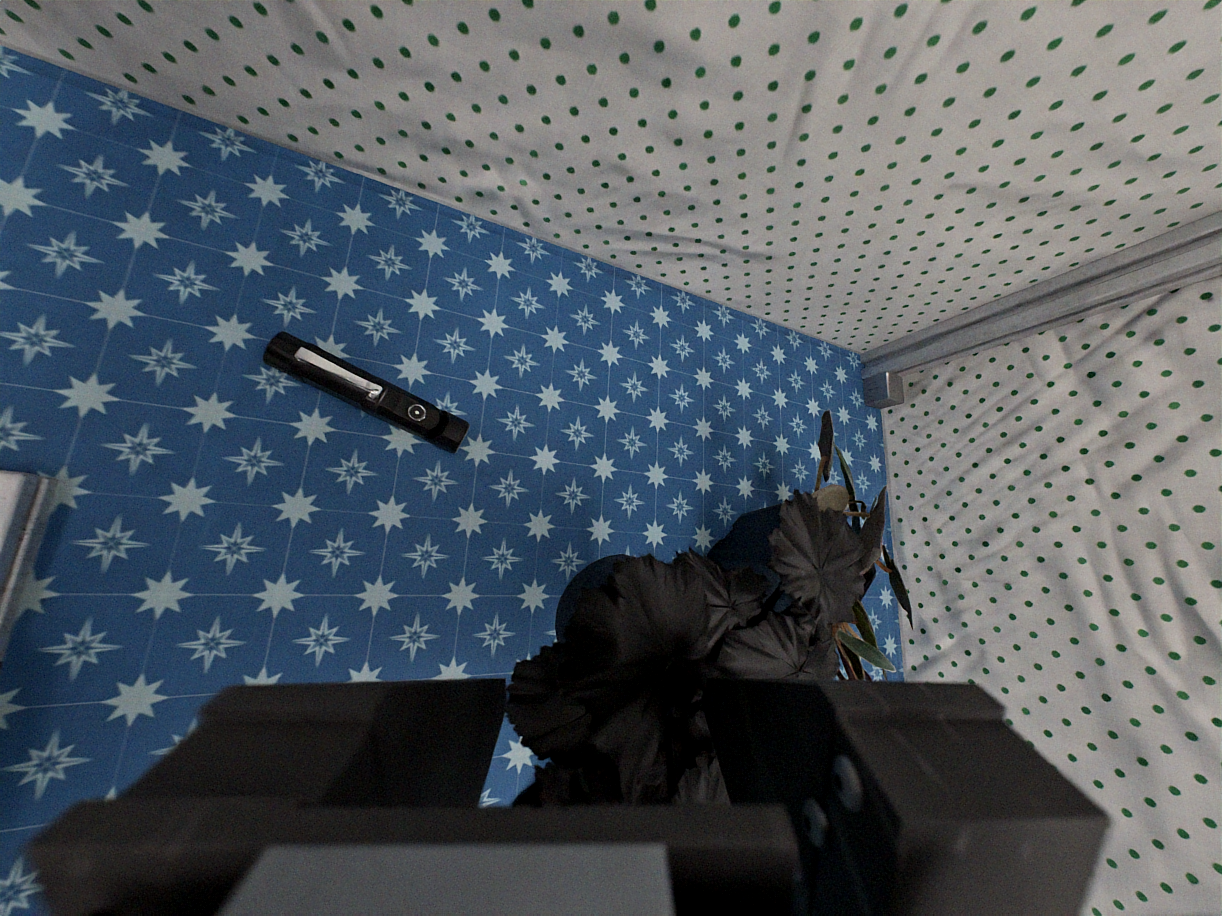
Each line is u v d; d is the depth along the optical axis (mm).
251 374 315
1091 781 410
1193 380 389
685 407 484
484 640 353
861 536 362
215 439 299
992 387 523
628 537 426
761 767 93
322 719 63
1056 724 436
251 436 309
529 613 372
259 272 328
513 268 421
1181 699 371
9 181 276
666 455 462
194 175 320
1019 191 355
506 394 396
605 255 459
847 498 358
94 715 254
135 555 272
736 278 485
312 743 59
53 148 288
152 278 299
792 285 492
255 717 63
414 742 76
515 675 142
